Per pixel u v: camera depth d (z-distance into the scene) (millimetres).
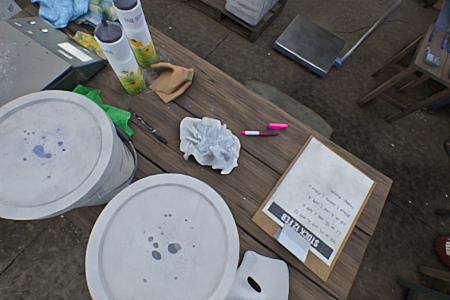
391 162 1541
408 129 1651
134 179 530
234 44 1782
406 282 1219
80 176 324
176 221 315
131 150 554
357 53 1874
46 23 627
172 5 1869
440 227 1410
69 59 555
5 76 500
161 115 595
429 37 1295
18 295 1090
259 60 1749
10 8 1416
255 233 512
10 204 301
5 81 495
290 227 518
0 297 1081
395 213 1415
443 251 1302
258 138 598
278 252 503
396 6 1255
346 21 1999
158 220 313
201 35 1783
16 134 337
